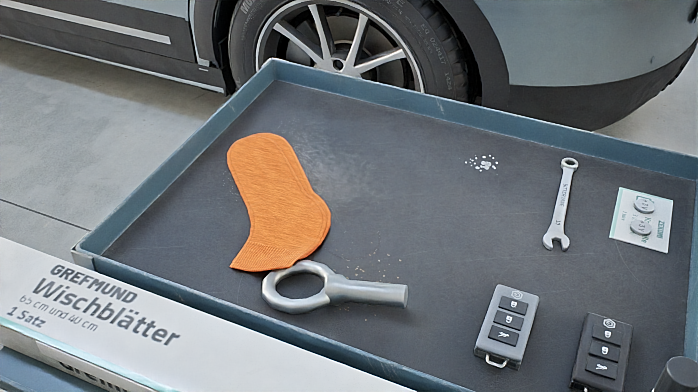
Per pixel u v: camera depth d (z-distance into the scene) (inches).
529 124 31.54
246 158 30.56
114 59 85.38
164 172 28.91
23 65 101.26
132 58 83.54
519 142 31.92
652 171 30.31
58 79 98.30
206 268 25.74
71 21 82.98
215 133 32.00
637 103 71.09
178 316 22.21
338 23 70.76
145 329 21.81
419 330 23.57
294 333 22.28
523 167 30.49
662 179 29.89
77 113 91.72
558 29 61.01
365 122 33.10
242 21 71.31
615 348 22.23
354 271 25.65
